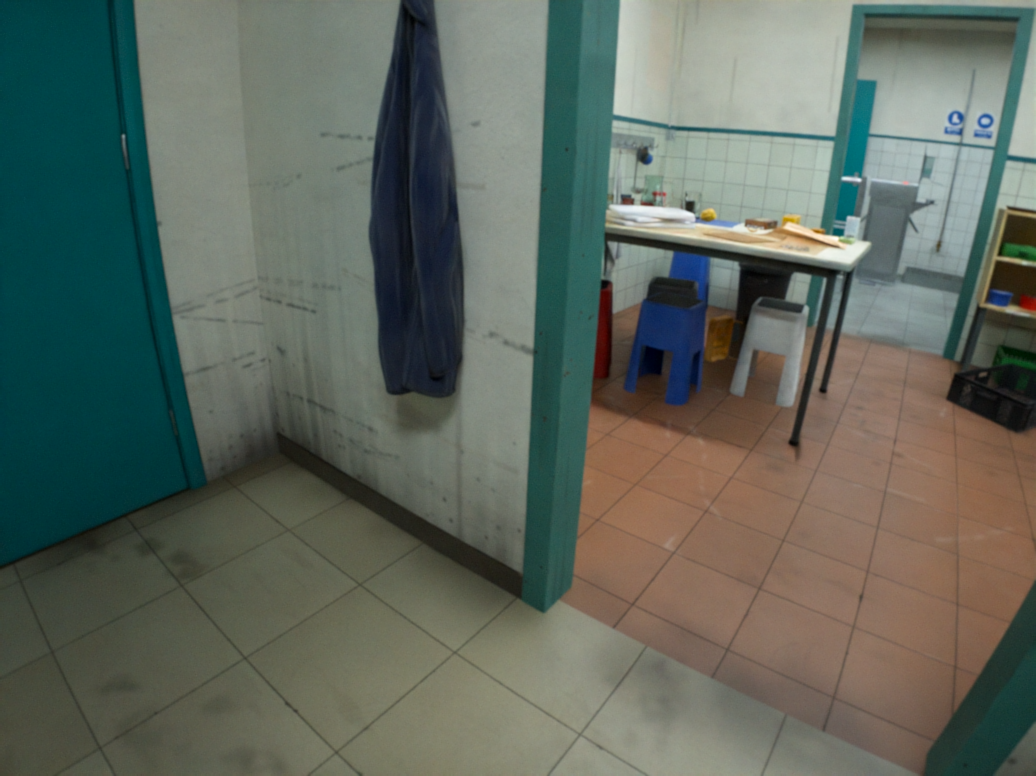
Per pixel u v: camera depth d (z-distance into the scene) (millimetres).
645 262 3982
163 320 1501
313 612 1273
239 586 1330
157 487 1613
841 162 3269
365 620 1263
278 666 1118
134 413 1507
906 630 1232
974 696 812
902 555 1499
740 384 2549
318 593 1333
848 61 3059
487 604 1334
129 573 1328
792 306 2464
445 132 1015
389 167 1047
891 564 1464
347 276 1419
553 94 909
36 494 1324
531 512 1232
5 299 1172
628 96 3236
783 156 3479
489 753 966
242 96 1508
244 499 1678
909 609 1297
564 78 888
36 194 1170
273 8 1315
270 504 1664
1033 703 683
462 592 1369
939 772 814
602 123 960
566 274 1000
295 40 1295
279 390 1837
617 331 3415
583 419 1195
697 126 3771
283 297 1651
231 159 1547
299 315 1620
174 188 1440
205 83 1419
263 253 1657
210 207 1539
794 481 1882
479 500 1349
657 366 2768
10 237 1148
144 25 1246
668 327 2382
